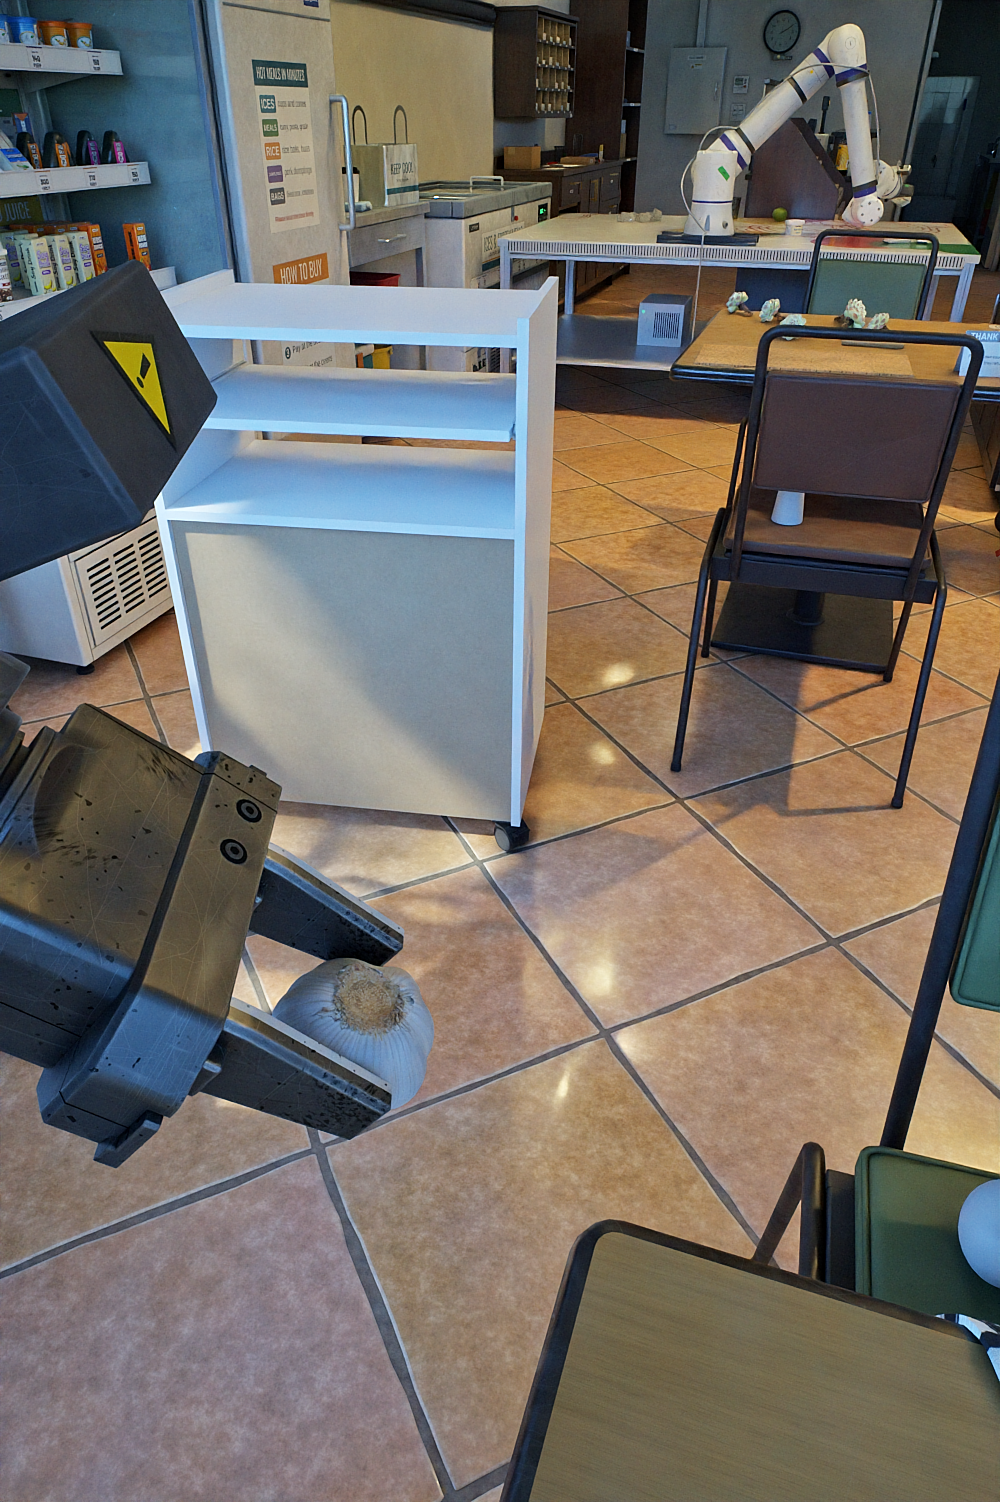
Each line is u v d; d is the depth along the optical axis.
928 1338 0.431
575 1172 1.295
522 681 1.657
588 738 2.190
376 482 1.699
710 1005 1.537
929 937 1.664
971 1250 0.688
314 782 1.853
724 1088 1.407
